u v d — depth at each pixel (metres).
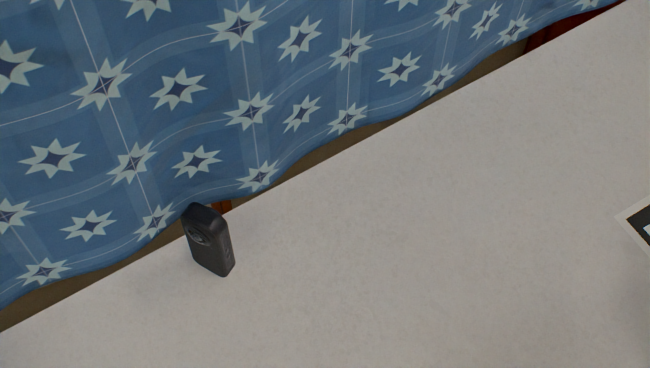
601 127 0.981
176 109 0.761
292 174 1.768
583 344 0.847
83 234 0.817
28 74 0.608
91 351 0.841
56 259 0.841
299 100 0.853
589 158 0.959
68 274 0.875
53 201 0.753
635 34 1.052
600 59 1.032
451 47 0.932
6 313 1.541
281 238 0.906
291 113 0.860
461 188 0.938
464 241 0.905
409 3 0.816
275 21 0.718
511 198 0.932
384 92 0.934
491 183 0.942
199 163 0.852
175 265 0.889
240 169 0.881
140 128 0.744
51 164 0.707
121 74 0.672
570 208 0.926
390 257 0.895
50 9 0.569
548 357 0.840
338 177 0.945
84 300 0.869
